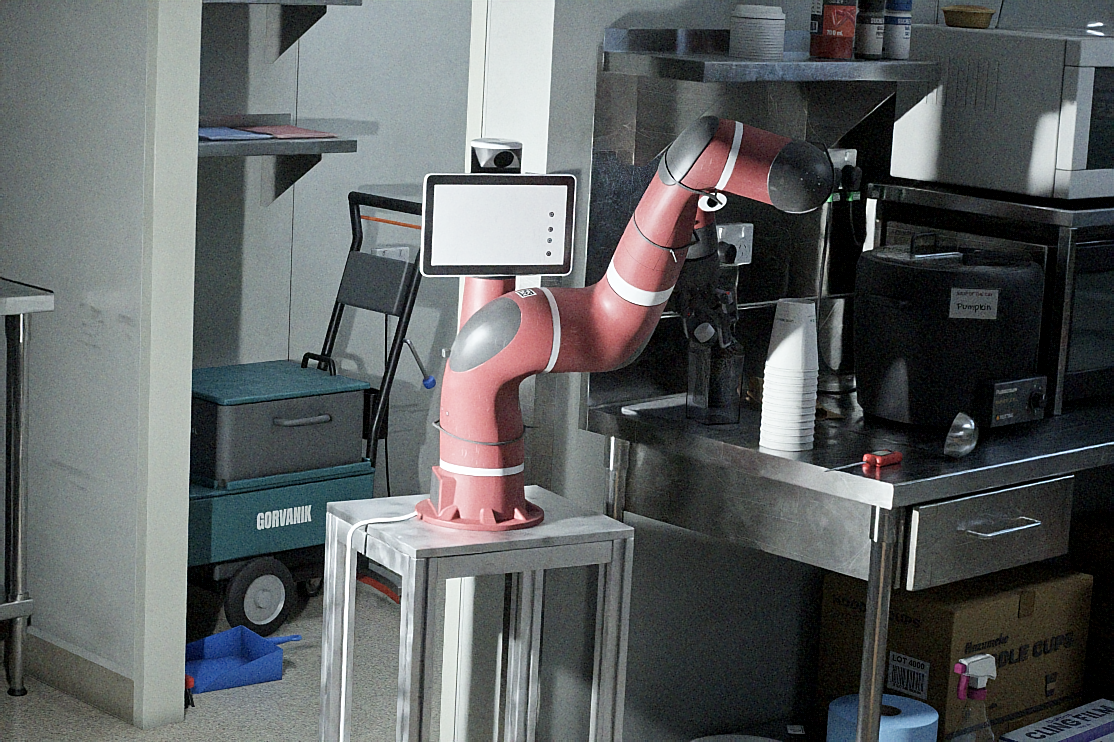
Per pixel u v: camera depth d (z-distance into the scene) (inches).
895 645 181.03
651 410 167.20
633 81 166.71
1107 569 205.11
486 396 150.40
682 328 172.92
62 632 211.49
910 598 179.73
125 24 196.44
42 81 206.08
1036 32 178.47
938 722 178.66
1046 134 172.84
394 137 260.93
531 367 149.43
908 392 164.89
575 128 163.77
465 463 152.22
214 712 209.00
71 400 207.12
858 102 176.30
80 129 202.50
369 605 244.13
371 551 151.50
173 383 199.79
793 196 141.24
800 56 171.47
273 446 230.70
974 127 177.31
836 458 155.53
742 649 185.23
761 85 175.93
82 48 201.25
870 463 153.47
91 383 204.64
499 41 164.67
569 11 161.59
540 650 169.64
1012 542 158.57
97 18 199.27
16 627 209.25
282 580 231.26
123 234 199.24
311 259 255.79
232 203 247.44
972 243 178.37
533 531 151.94
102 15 198.71
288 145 237.32
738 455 157.82
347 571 151.46
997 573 188.21
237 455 227.88
